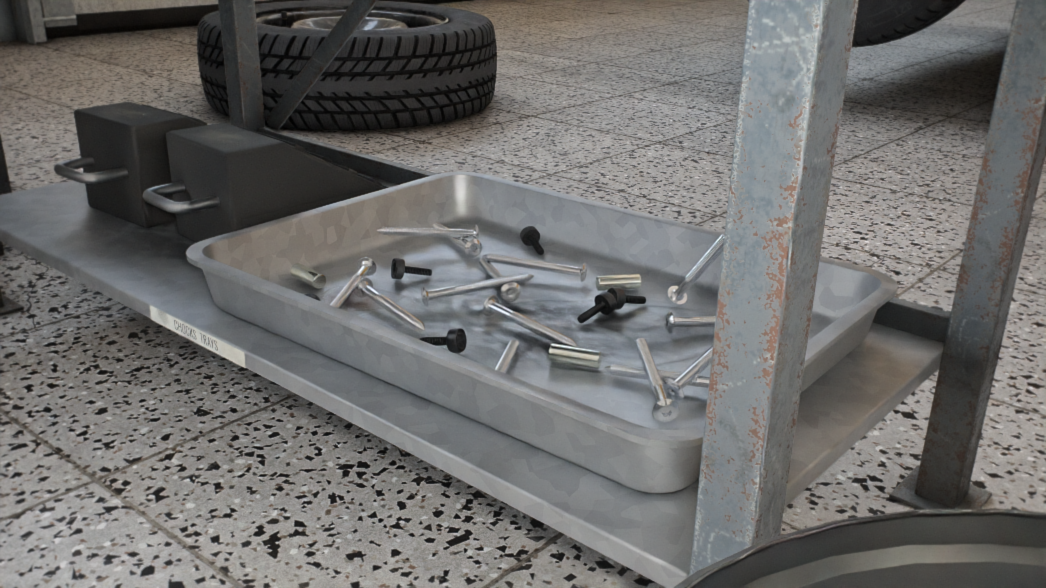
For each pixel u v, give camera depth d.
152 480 0.746
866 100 2.159
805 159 0.372
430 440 0.575
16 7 2.593
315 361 0.666
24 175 1.482
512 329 0.714
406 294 0.770
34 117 1.829
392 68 1.735
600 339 0.702
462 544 0.681
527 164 1.610
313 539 0.683
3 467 0.759
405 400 0.619
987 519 0.291
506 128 1.845
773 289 0.394
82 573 0.646
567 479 0.541
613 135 1.811
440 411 0.607
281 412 0.844
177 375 0.902
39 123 1.787
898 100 2.165
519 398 0.555
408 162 1.605
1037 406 0.885
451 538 0.687
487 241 0.889
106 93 2.044
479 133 1.803
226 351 0.694
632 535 0.495
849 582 0.285
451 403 0.598
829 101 0.374
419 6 2.124
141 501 0.720
